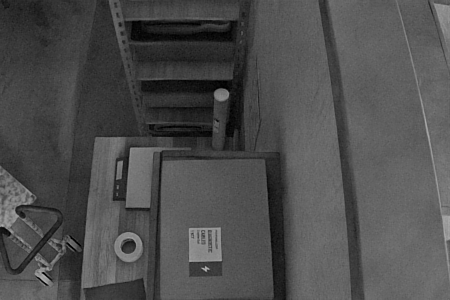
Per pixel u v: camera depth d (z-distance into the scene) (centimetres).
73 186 313.5
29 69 341.5
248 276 90.3
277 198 102.3
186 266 90.8
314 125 71.4
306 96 76.6
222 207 94.1
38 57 344.7
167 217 93.4
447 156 86.9
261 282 89.9
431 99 90.6
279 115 106.0
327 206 64.3
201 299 89.2
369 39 56.3
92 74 339.0
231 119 221.7
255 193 94.8
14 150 321.6
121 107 330.4
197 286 89.7
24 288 294.3
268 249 91.7
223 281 90.0
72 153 320.9
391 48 56.0
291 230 91.8
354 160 51.3
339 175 58.1
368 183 50.6
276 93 109.9
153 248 99.5
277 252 99.0
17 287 294.4
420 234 49.0
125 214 212.5
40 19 356.2
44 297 292.7
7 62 344.0
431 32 95.9
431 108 89.9
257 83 148.0
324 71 64.0
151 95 214.9
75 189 312.9
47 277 286.9
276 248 99.2
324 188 65.9
